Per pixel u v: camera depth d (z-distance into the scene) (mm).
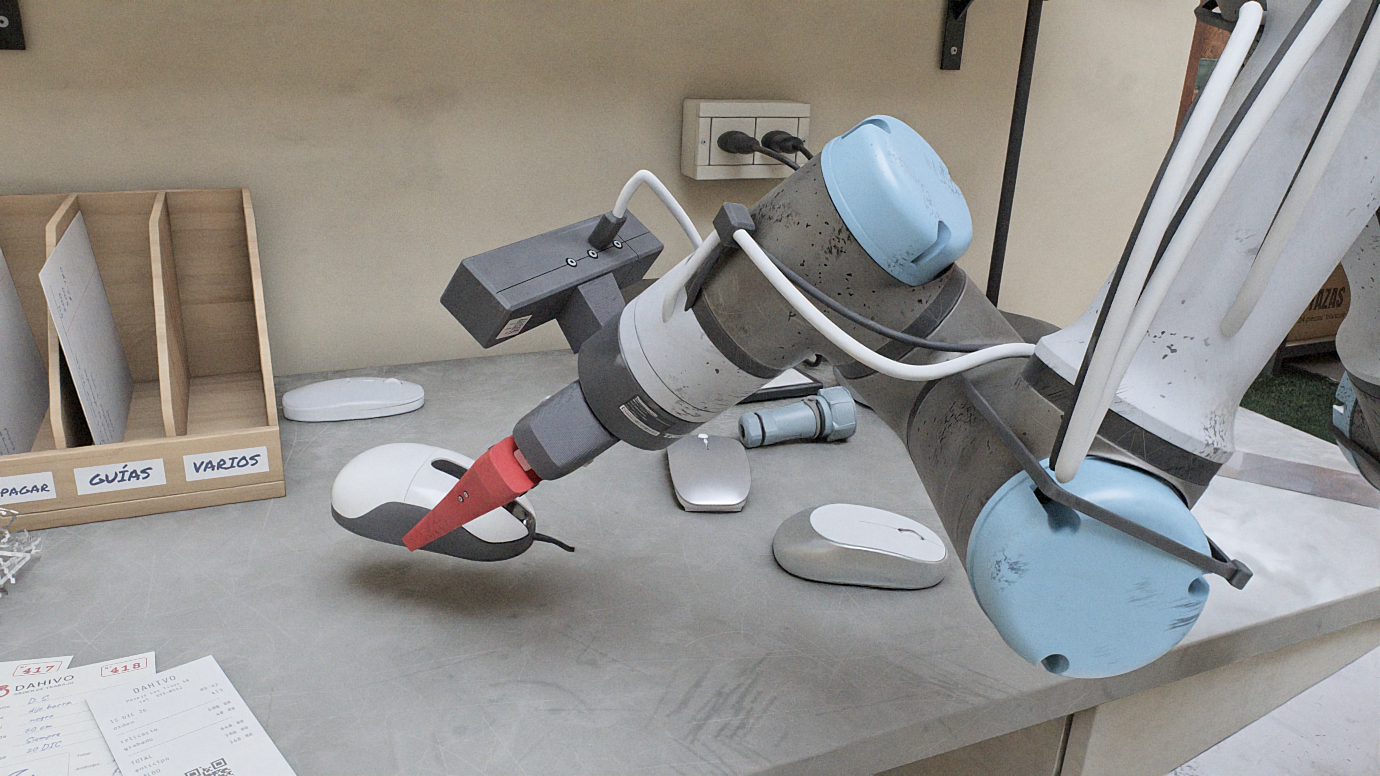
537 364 952
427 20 850
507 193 928
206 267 824
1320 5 225
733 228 372
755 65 985
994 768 666
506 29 879
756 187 1030
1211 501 732
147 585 569
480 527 517
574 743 462
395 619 549
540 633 542
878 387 386
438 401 853
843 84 1031
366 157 867
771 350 391
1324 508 728
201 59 792
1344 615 617
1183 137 231
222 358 853
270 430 659
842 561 594
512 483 430
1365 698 488
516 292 407
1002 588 271
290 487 691
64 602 549
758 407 871
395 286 914
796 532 611
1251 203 260
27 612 538
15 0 725
